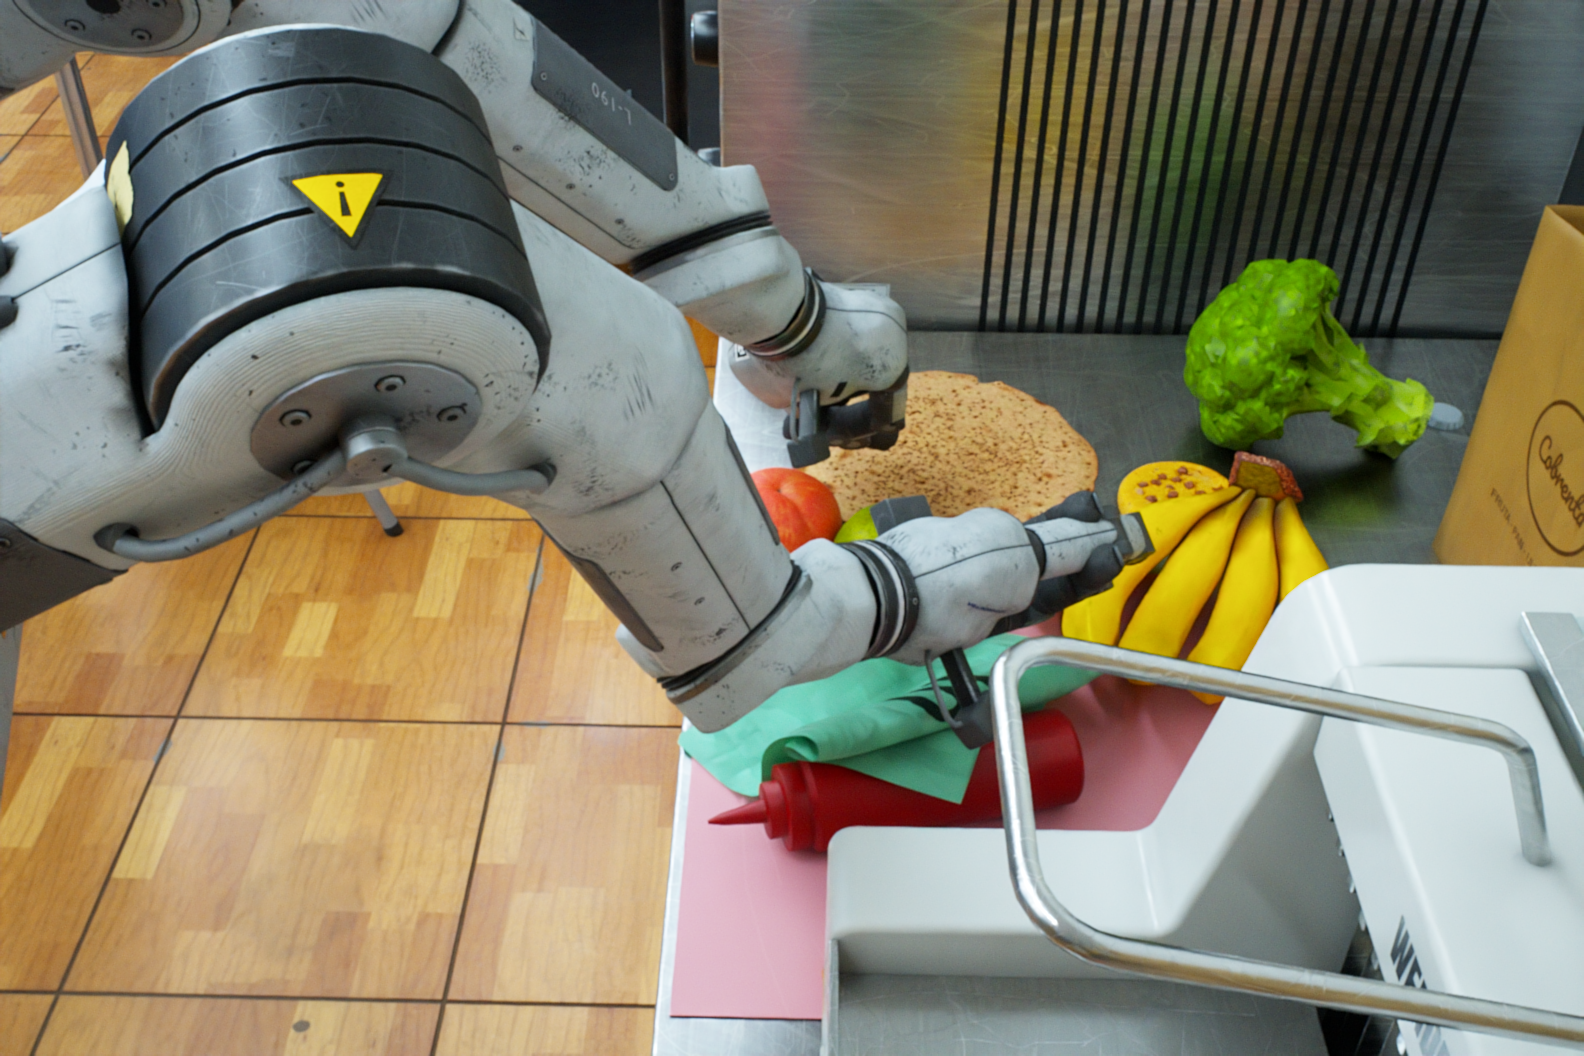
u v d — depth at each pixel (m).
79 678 2.325
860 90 1.233
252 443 0.405
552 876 2.051
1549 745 0.533
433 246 0.388
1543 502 0.984
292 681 2.321
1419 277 1.321
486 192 0.416
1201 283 1.329
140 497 0.419
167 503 0.426
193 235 0.386
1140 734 0.992
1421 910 0.484
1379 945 0.517
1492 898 0.484
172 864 2.064
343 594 2.466
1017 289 1.337
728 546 0.605
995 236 1.307
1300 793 0.605
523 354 0.418
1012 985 0.675
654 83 3.352
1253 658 0.629
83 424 0.405
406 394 0.406
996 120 1.246
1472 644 0.570
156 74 3.940
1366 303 1.337
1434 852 0.498
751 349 0.978
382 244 0.382
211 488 0.425
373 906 2.014
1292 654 0.598
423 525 2.596
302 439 0.410
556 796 2.154
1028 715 0.931
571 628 2.409
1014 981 0.676
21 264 0.409
